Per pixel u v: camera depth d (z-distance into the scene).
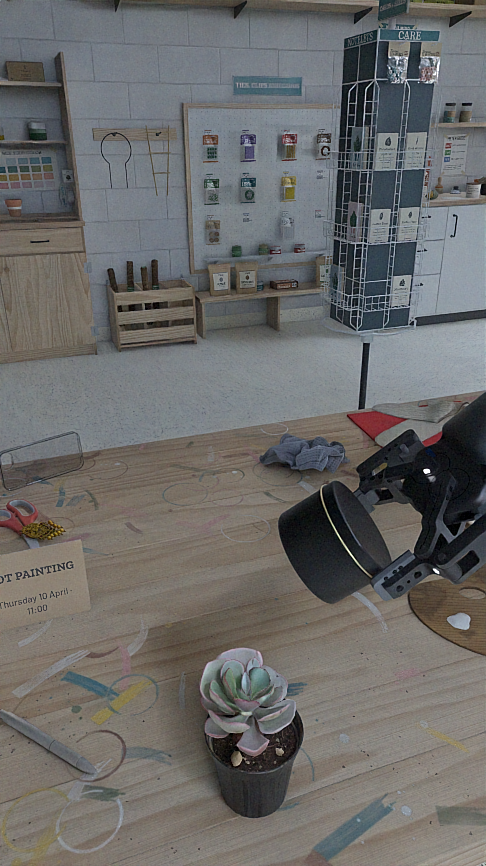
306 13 4.268
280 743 0.581
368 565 0.460
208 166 4.400
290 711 0.552
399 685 0.726
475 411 0.479
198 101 4.248
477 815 0.590
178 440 1.316
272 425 1.381
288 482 1.152
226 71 4.236
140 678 0.738
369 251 2.636
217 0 3.905
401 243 2.672
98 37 3.927
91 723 0.683
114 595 0.871
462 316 5.036
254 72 4.296
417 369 4.013
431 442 1.288
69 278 4.075
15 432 3.200
